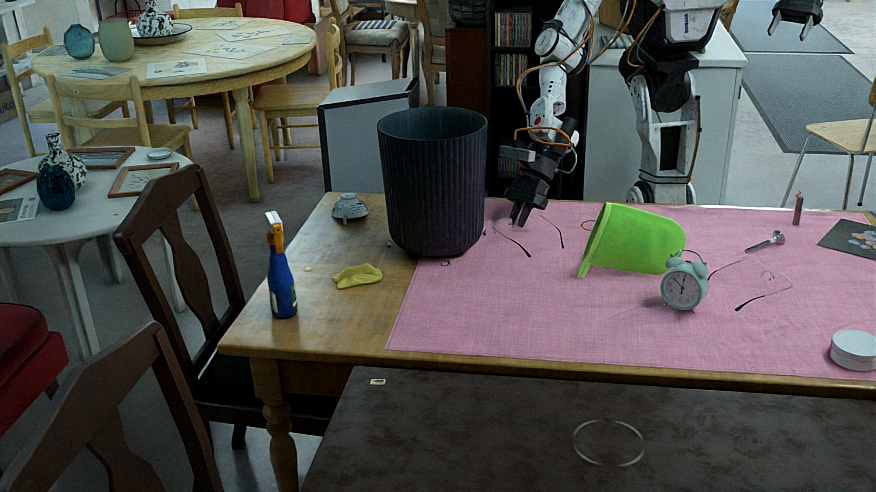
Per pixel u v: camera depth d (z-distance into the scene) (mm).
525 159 1959
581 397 1464
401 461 1327
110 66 3885
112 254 3411
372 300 1776
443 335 1640
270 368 1698
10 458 2487
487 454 1336
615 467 1300
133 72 3777
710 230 2033
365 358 1592
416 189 1822
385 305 1755
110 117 5642
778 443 1338
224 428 2590
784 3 2050
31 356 2485
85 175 2922
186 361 1926
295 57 4031
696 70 3040
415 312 1723
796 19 2061
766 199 4065
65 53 4171
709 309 1698
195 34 4501
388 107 3415
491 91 3199
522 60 3118
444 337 1634
